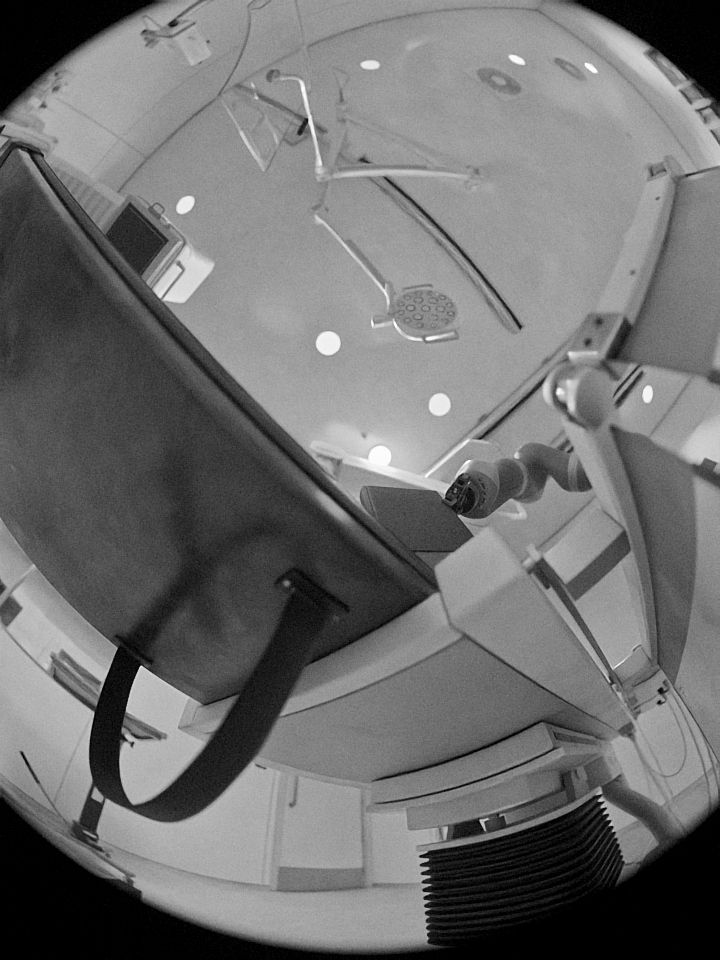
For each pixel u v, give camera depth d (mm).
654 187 128
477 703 291
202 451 225
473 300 2171
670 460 129
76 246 156
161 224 695
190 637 301
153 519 245
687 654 196
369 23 879
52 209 132
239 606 279
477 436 2434
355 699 271
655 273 142
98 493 236
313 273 2086
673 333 121
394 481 2071
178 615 288
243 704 164
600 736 543
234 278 2063
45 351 185
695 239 96
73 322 180
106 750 140
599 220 1832
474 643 243
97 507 241
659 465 144
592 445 203
